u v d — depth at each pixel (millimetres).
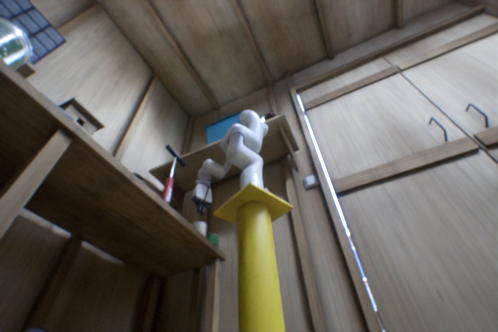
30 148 793
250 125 1267
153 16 1984
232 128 1432
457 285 943
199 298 1323
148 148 1911
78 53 1580
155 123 2113
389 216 1211
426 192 1211
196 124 2670
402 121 1548
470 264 967
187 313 1323
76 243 1130
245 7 2057
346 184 1404
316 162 1569
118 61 1931
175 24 2103
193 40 2204
